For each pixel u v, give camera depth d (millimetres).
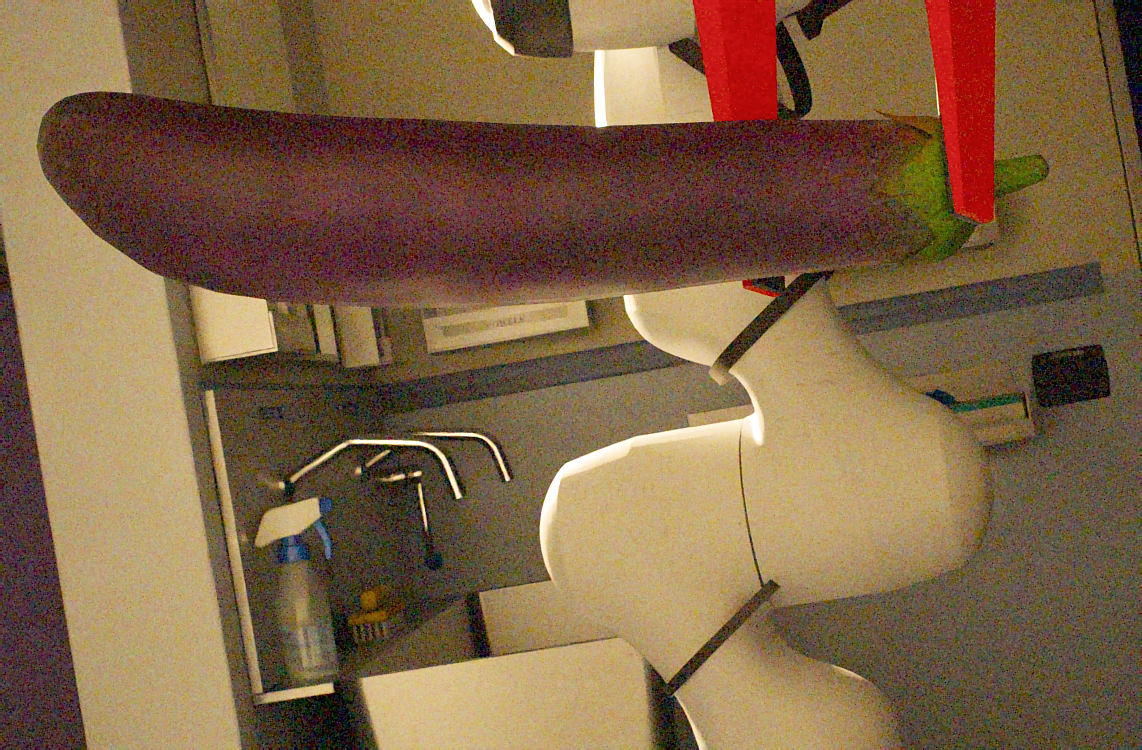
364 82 3019
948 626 2932
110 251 1972
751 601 1011
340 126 405
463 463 2999
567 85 2991
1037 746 2918
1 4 1984
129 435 1968
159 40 2129
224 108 414
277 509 2096
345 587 2495
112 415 1970
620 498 1029
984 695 2926
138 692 1964
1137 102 11400
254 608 2058
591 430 2982
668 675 1042
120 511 1968
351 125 406
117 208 407
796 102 1039
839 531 997
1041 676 2919
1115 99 2910
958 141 388
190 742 1959
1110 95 2922
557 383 2981
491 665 2016
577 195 395
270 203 398
